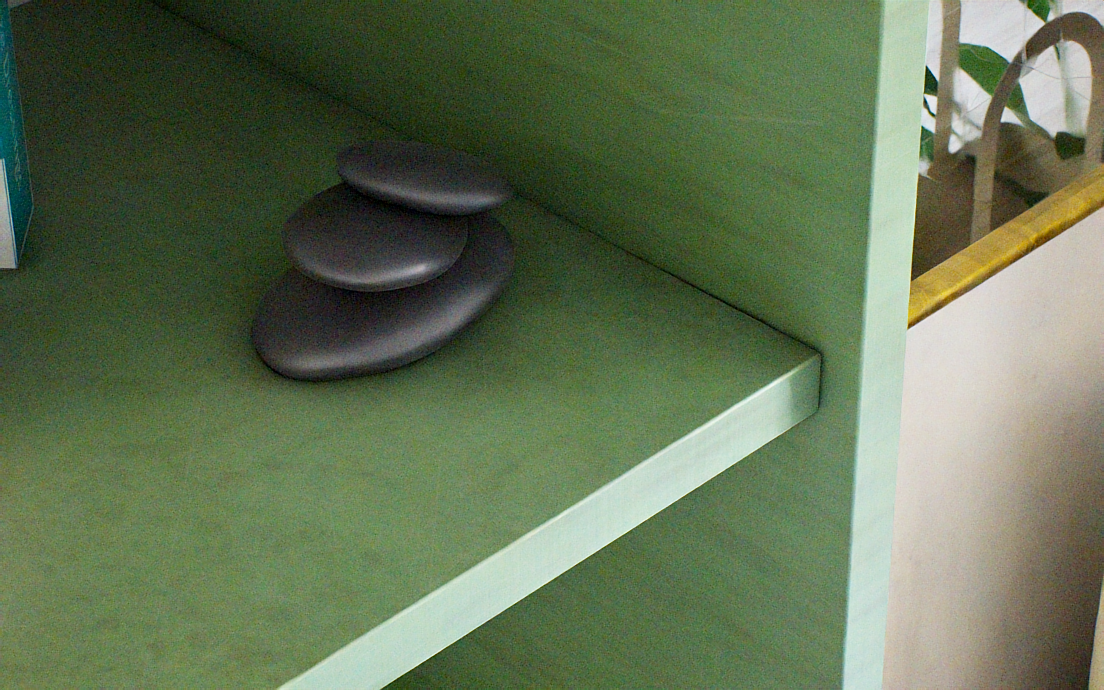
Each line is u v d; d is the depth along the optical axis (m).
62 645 0.656
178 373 0.742
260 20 0.868
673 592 0.837
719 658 0.834
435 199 0.727
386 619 0.663
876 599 0.794
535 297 0.769
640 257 0.786
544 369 0.743
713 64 0.735
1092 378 1.595
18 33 0.888
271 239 0.793
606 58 0.763
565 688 0.897
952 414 1.501
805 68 0.712
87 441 0.719
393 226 0.727
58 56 0.876
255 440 0.719
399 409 0.729
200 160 0.827
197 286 0.775
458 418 0.726
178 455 0.714
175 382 0.739
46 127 0.842
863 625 0.794
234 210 0.805
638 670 0.865
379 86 0.839
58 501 0.699
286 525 0.691
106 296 0.771
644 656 0.860
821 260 0.736
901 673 1.572
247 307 0.766
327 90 0.858
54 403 0.732
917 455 1.492
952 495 1.534
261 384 0.738
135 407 0.730
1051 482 1.608
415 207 0.730
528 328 0.758
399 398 0.733
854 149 0.711
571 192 0.796
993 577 1.604
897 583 1.529
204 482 0.705
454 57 0.809
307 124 0.843
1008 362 1.521
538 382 0.738
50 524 0.692
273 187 0.815
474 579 0.679
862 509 0.769
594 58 0.766
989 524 1.576
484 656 0.922
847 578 0.779
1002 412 1.538
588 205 0.793
